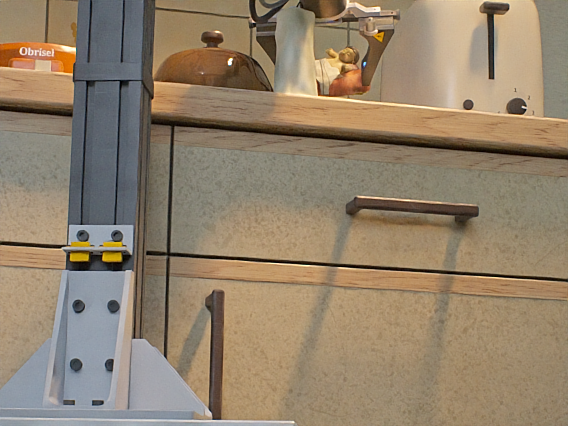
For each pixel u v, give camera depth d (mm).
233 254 1706
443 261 1769
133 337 1374
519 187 1812
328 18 1856
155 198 1695
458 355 1752
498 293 1779
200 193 1710
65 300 1357
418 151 1786
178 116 1699
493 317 1772
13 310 1633
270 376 1691
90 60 1427
